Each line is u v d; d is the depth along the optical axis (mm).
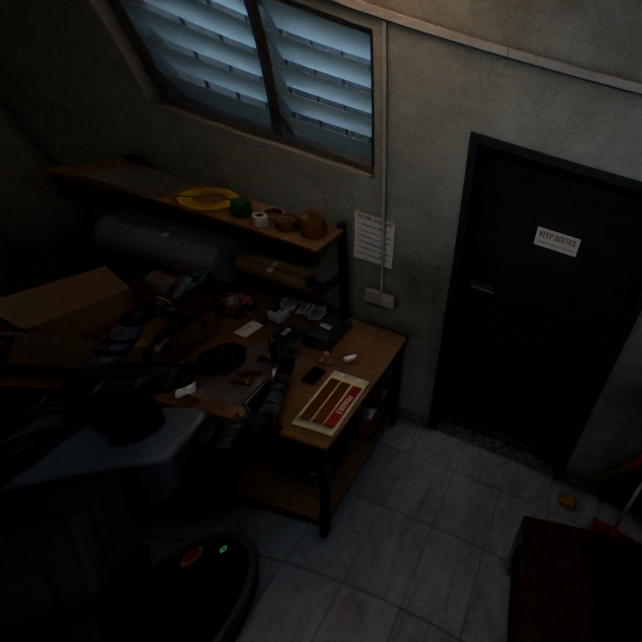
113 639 1583
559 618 1856
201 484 2263
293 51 1815
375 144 1841
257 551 2060
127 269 2717
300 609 2115
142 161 2211
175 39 1964
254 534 2278
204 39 1882
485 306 2298
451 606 2176
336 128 4242
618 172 1617
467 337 2460
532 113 1590
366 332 2379
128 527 1422
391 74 1664
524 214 1936
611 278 1987
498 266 2131
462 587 2229
